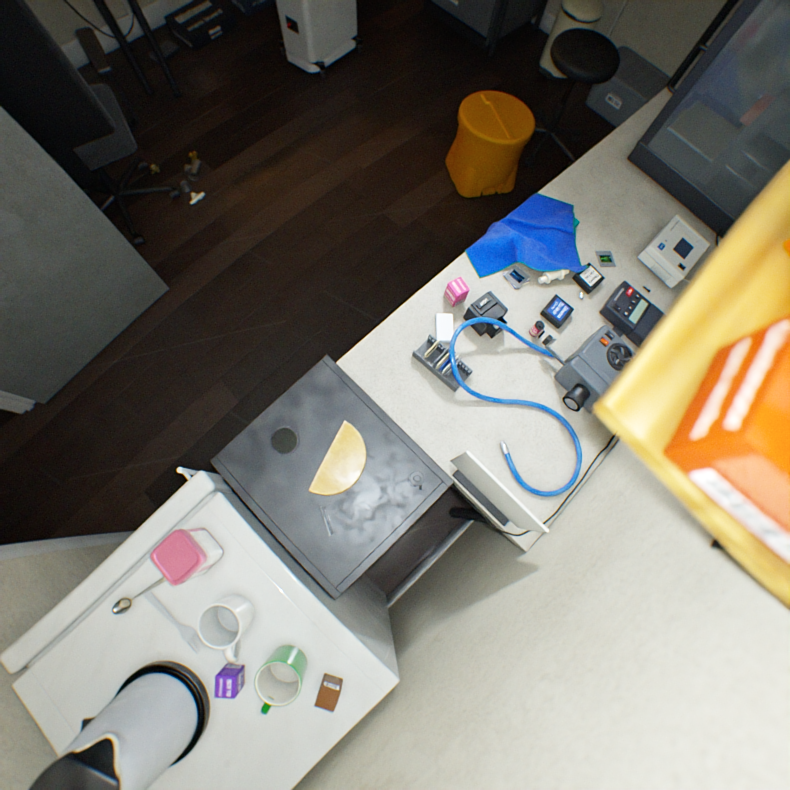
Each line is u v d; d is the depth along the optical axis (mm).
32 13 1023
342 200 1972
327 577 695
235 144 2038
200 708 668
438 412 925
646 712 318
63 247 1233
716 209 1068
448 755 473
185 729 610
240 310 1793
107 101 1513
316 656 720
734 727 262
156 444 1623
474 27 2237
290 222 1923
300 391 775
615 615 456
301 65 2161
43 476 1553
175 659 699
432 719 576
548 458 913
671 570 437
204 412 1670
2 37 1016
